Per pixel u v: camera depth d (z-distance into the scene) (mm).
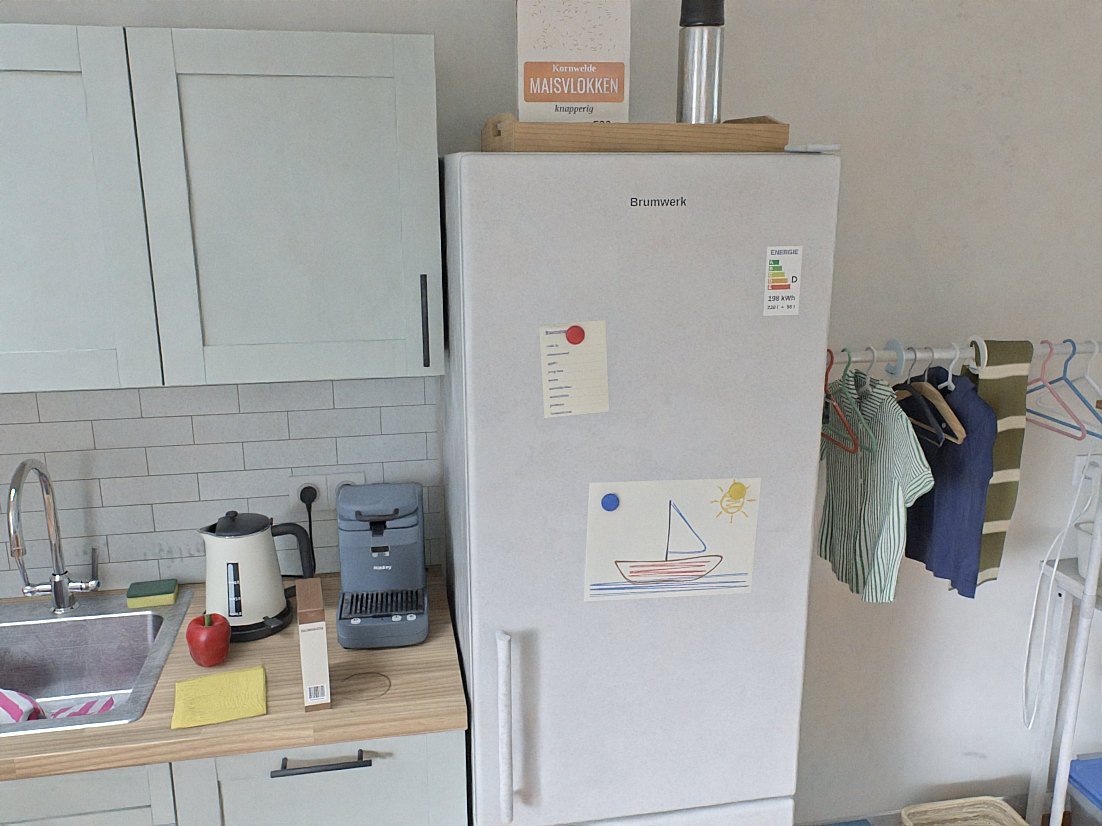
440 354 1736
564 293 1430
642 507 1541
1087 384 2407
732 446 1545
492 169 1365
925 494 2118
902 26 2090
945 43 2118
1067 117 2216
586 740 1632
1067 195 2266
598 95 1587
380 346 1712
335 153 1624
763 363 1519
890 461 1897
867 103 2119
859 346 2263
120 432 1991
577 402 1476
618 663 1606
